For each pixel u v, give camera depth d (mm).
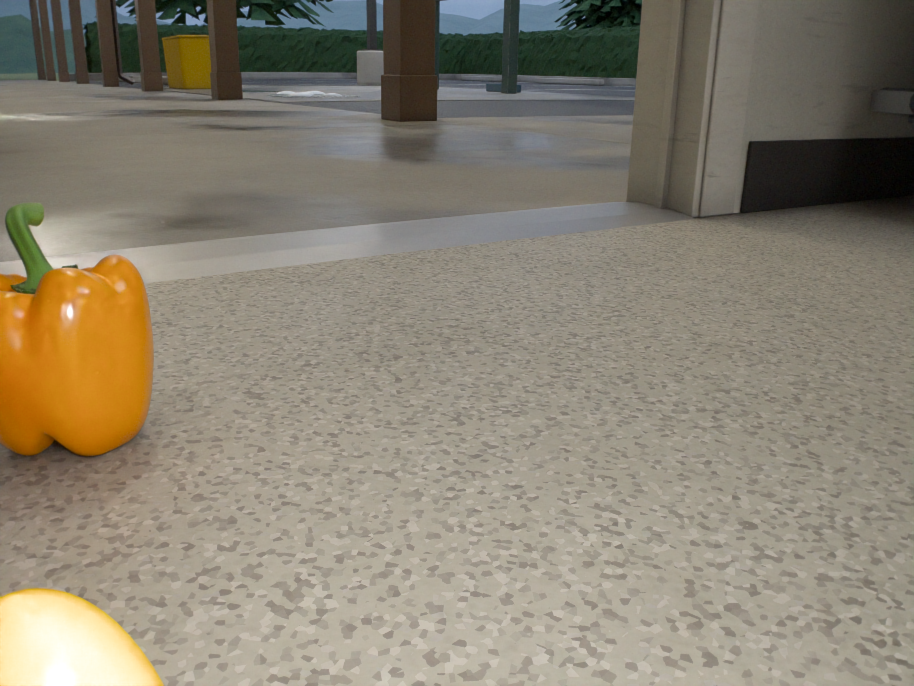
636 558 292
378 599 267
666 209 1014
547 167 1488
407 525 311
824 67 1047
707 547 299
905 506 328
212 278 670
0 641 102
